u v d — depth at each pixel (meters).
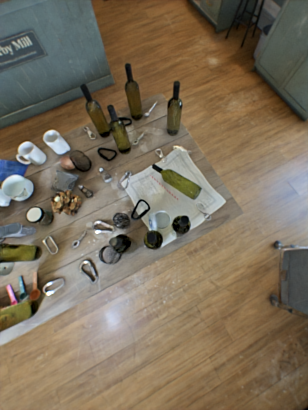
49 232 0.838
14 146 1.942
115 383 1.297
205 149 1.870
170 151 0.955
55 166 0.945
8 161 0.955
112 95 2.126
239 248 1.560
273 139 1.886
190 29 2.450
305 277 1.144
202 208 0.854
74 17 1.515
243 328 1.380
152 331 1.389
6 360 1.356
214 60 2.259
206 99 2.072
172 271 1.517
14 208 0.879
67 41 1.631
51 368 1.333
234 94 2.084
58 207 0.768
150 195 0.881
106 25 2.521
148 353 1.346
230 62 2.242
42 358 1.354
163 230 0.827
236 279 1.486
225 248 1.563
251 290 1.458
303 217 1.628
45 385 1.304
